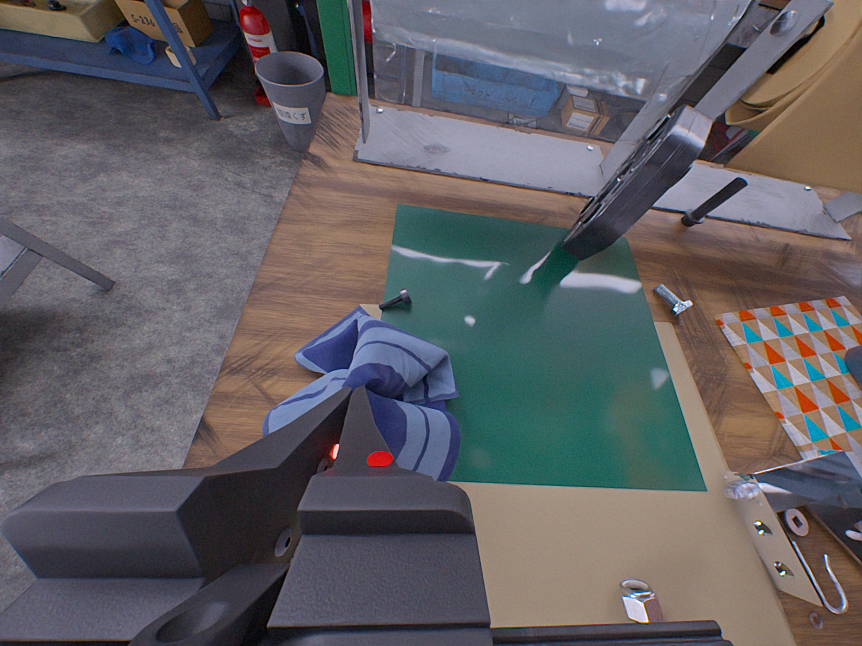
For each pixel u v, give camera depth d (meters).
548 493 0.217
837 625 0.206
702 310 0.321
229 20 1.687
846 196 0.422
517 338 0.271
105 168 1.257
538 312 0.287
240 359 0.228
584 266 0.323
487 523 0.204
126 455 0.829
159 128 1.406
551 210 0.357
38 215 1.115
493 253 0.312
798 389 0.287
